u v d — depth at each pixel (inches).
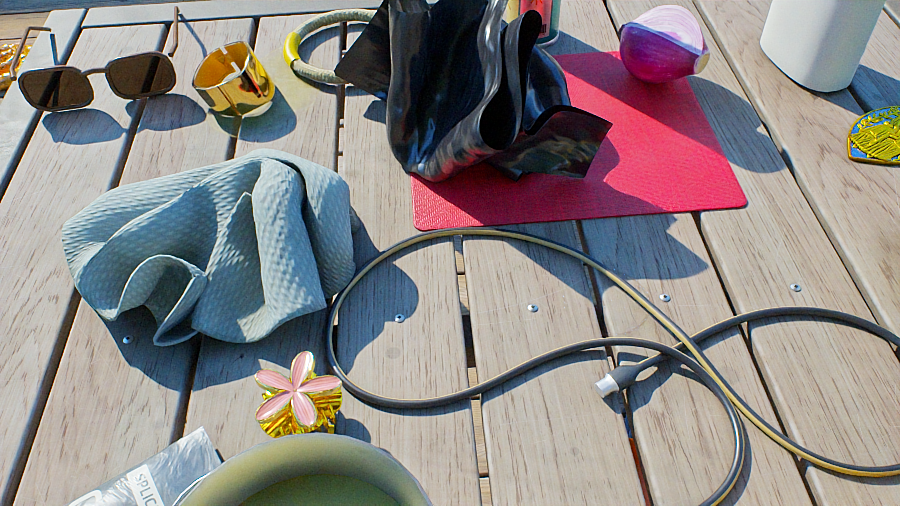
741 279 20.75
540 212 22.65
